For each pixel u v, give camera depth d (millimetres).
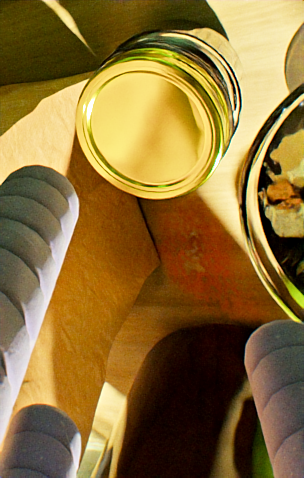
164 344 330
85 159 302
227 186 305
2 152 208
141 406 282
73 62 330
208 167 205
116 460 255
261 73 278
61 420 82
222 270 323
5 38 349
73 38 325
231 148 297
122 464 248
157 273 346
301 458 54
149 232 340
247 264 314
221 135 199
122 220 319
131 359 379
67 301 241
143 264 326
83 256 279
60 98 267
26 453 76
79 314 244
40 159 241
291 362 65
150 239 335
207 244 322
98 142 228
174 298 346
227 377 275
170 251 337
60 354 224
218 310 332
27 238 55
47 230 59
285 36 267
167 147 213
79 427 215
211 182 309
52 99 260
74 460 80
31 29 338
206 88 198
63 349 226
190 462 230
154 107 210
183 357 302
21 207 61
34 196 64
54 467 75
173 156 213
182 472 226
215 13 280
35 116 241
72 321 237
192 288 336
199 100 200
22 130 228
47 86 284
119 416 300
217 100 201
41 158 243
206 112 200
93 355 243
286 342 68
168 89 205
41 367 212
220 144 200
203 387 272
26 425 81
